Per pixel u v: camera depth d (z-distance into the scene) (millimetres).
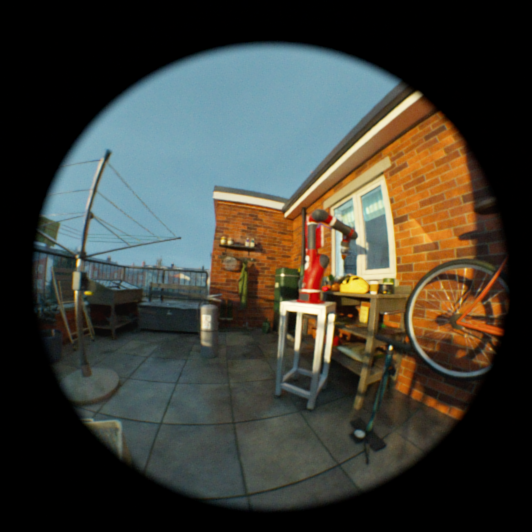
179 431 580
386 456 407
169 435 533
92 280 1388
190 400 862
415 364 866
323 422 740
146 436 474
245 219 3076
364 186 1530
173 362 1336
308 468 433
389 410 738
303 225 2761
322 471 409
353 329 1087
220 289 2883
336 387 1116
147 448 407
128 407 619
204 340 1574
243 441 595
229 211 2980
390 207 1232
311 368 1480
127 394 724
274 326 2975
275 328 2908
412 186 948
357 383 1140
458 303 649
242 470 422
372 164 1327
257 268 3116
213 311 1623
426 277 690
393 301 937
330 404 909
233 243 2988
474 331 520
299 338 1259
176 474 328
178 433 564
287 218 3363
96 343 1231
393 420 640
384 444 477
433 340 777
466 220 587
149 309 2059
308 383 1204
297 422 754
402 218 1081
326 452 516
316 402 944
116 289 1567
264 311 3125
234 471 409
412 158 889
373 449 470
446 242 740
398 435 513
